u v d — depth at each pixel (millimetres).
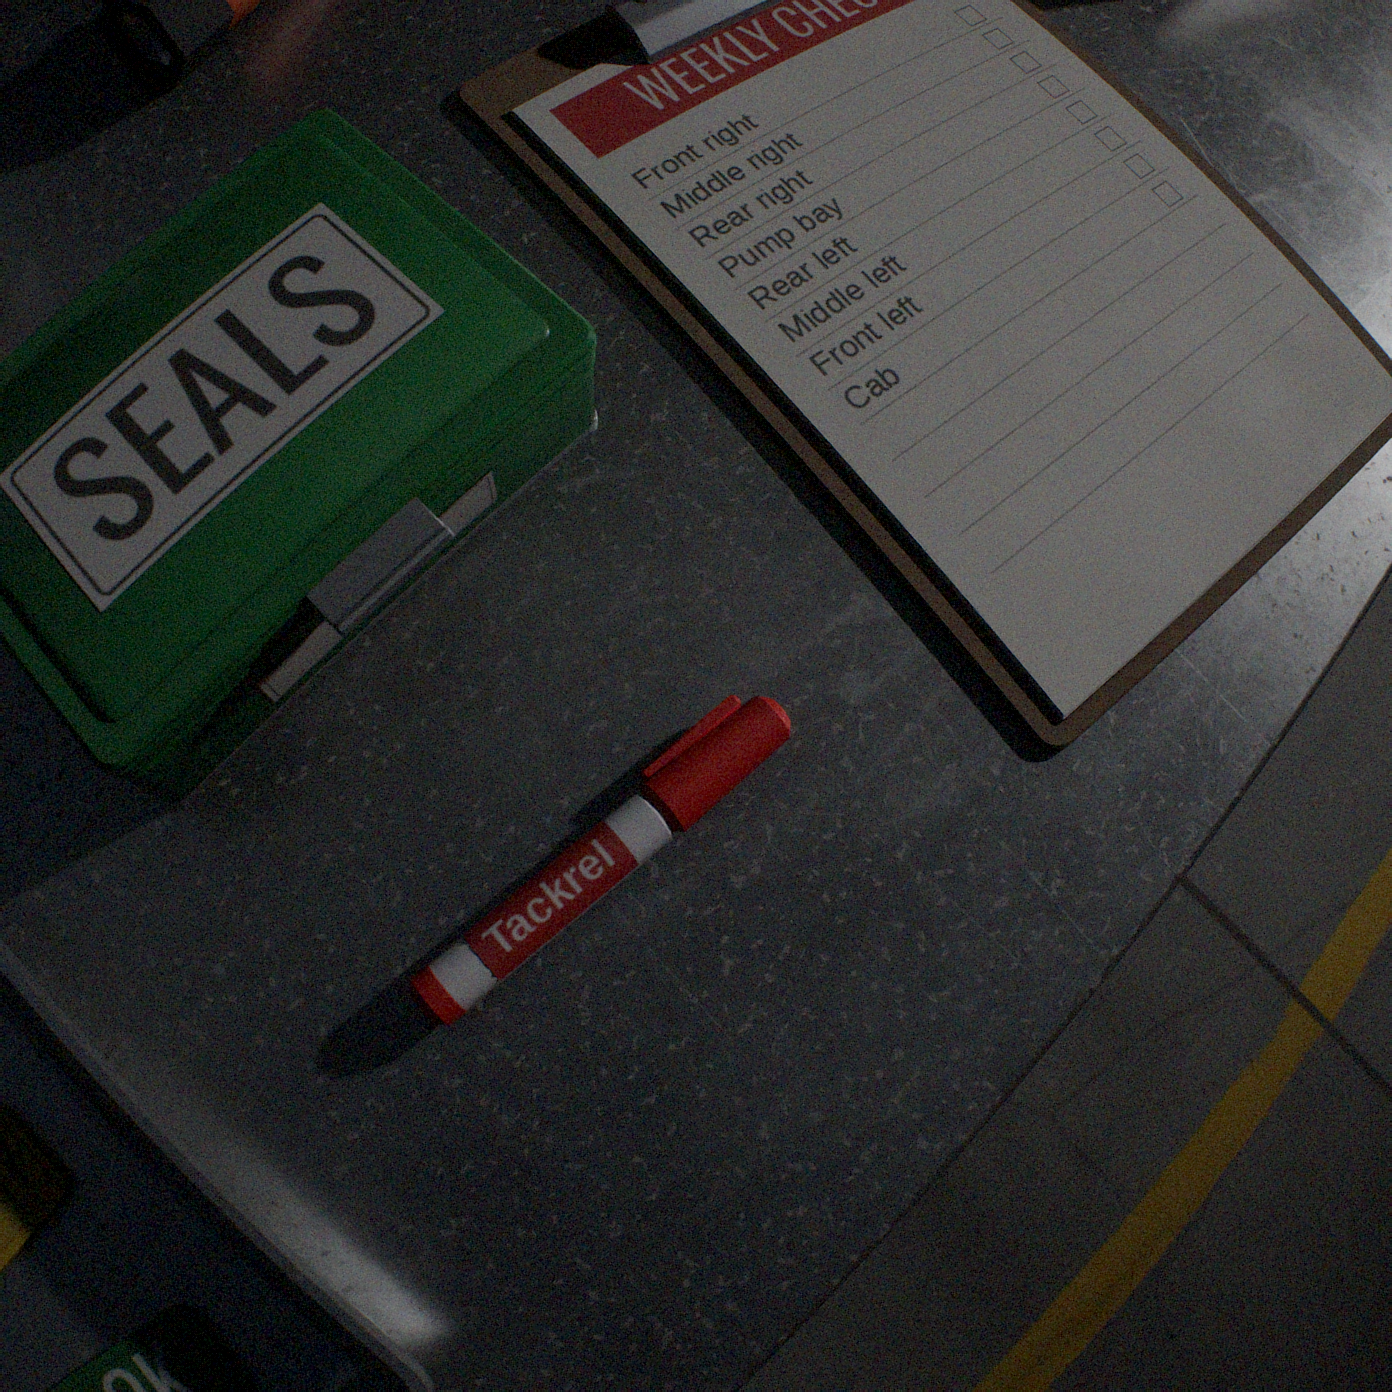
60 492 314
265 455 320
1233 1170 1112
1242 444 396
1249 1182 1109
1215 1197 1104
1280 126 446
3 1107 317
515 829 355
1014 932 356
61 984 335
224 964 340
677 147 410
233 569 312
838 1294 1066
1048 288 405
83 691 302
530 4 433
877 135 417
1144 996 1151
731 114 416
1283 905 1181
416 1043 338
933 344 396
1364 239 434
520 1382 316
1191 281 411
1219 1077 1135
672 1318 323
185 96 415
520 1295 323
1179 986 1155
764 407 388
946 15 437
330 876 348
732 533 381
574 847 341
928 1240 1083
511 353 332
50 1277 308
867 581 380
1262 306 412
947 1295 1071
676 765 348
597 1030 342
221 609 309
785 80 422
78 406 321
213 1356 304
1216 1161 1113
